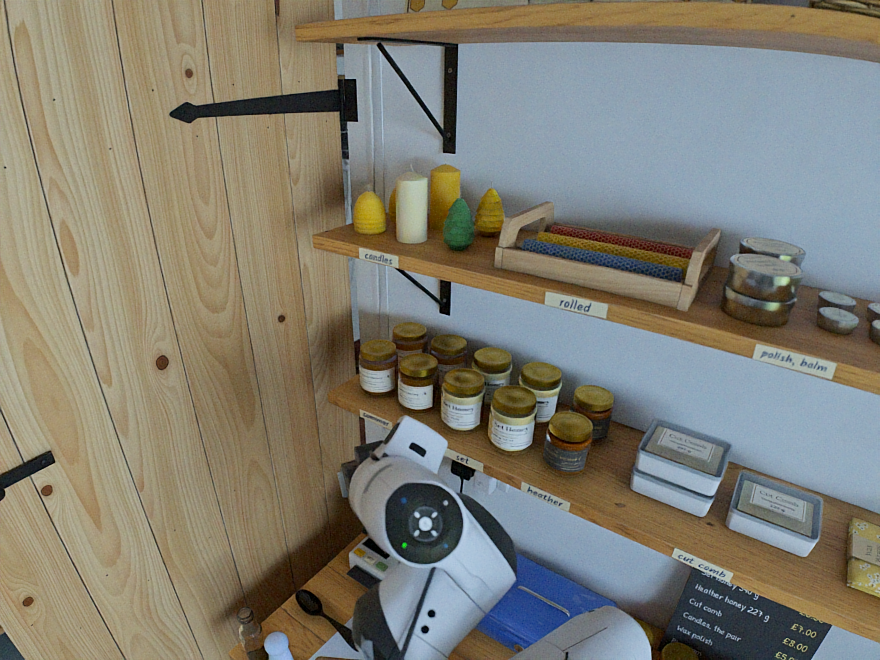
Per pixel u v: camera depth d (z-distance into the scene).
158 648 0.981
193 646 1.060
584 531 1.034
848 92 0.534
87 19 0.590
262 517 1.127
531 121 0.783
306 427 1.161
